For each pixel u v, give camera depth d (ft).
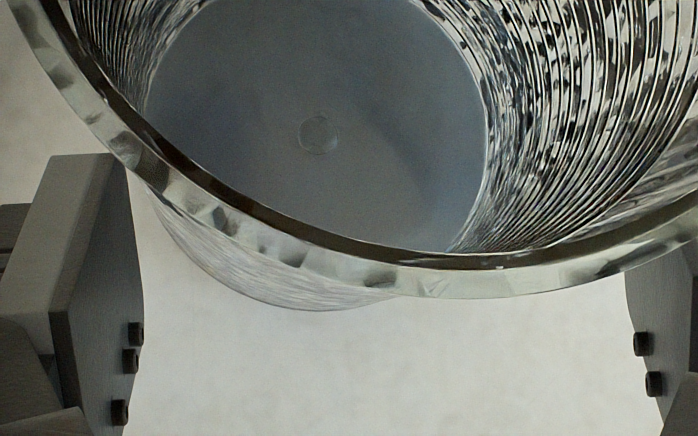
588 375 0.723
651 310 0.532
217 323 0.698
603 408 0.723
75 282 0.464
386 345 0.709
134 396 0.687
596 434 0.720
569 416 0.719
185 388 0.691
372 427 0.703
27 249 0.484
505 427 0.714
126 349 0.537
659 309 0.515
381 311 0.711
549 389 0.719
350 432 0.701
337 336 0.706
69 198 0.515
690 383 0.368
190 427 0.690
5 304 0.454
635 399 0.726
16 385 0.409
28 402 0.402
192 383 0.692
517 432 0.714
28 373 0.414
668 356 0.503
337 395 0.702
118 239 0.540
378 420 0.704
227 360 0.696
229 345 0.697
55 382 0.454
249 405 0.695
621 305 0.730
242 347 0.698
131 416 0.686
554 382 0.720
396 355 0.709
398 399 0.707
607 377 0.725
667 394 0.509
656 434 0.725
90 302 0.484
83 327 0.471
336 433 0.700
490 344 0.717
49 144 0.695
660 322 0.515
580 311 0.727
